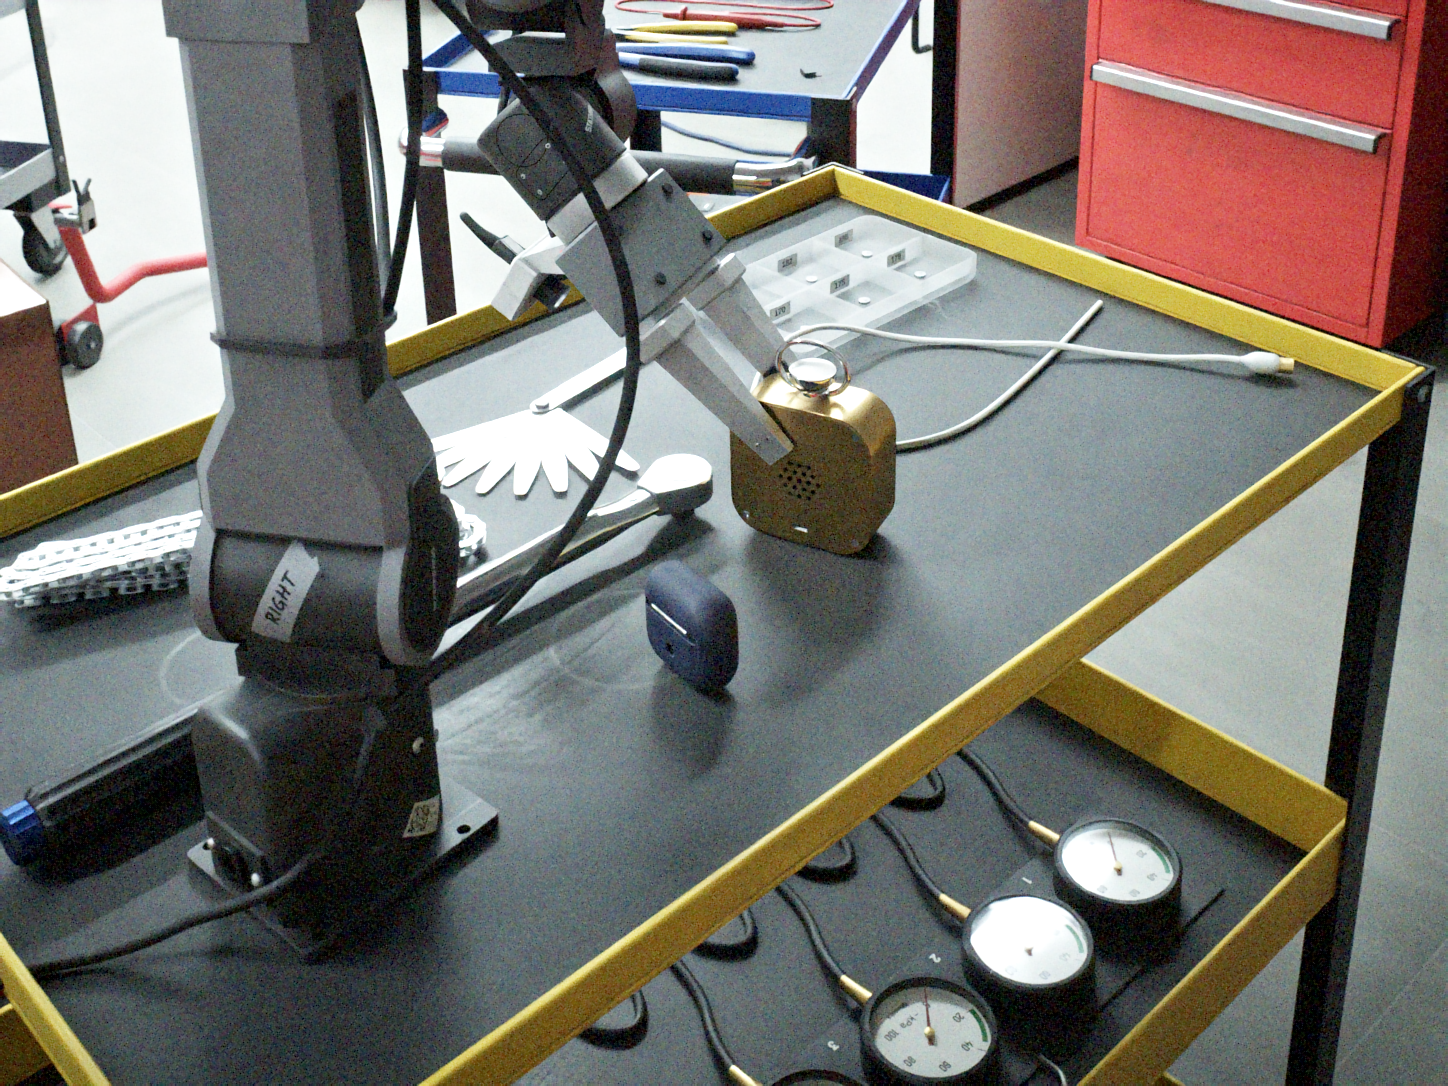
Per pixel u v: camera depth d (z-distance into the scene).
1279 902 1.034
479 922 0.649
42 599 0.847
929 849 1.138
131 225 3.480
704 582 0.760
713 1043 0.991
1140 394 0.998
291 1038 0.603
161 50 4.557
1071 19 3.433
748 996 1.033
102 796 0.686
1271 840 1.136
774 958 1.059
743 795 0.707
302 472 0.610
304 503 0.614
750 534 0.880
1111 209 3.070
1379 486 1.022
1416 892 1.769
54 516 0.916
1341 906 1.098
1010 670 0.746
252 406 0.605
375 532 0.612
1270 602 2.222
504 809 0.704
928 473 0.927
